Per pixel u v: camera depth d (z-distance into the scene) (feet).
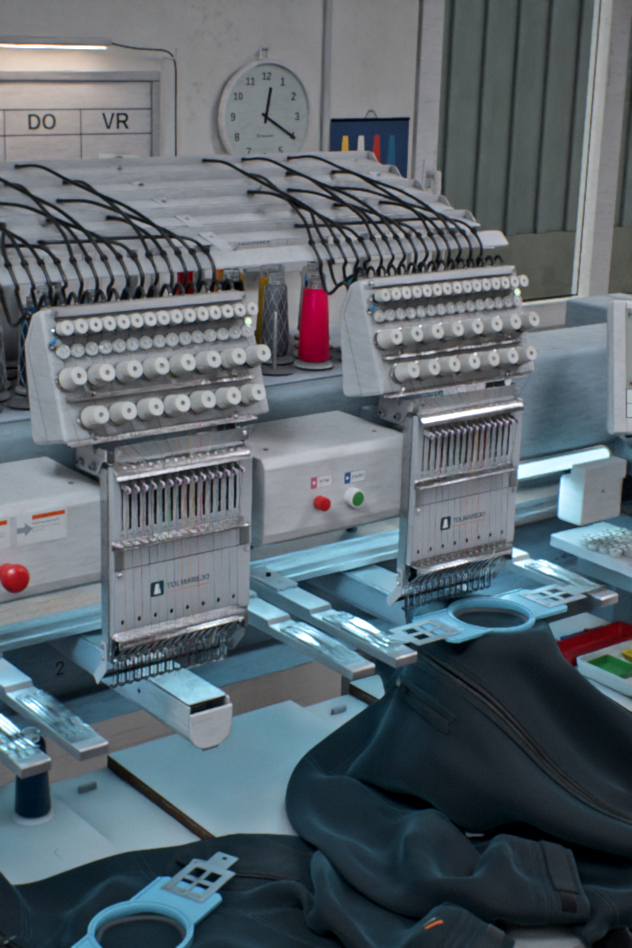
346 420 6.687
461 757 6.349
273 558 7.200
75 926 5.660
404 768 6.520
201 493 5.751
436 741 6.430
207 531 5.808
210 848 6.305
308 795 6.672
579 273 13.992
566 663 6.543
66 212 6.248
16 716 6.834
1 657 6.042
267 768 7.075
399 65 11.804
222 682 7.521
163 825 6.664
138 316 5.530
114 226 6.230
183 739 7.335
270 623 6.537
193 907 5.803
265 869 6.178
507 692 6.450
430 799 6.425
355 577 7.377
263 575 7.002
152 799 6.872
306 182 7.204
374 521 6.504
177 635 5.753
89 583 5.676
